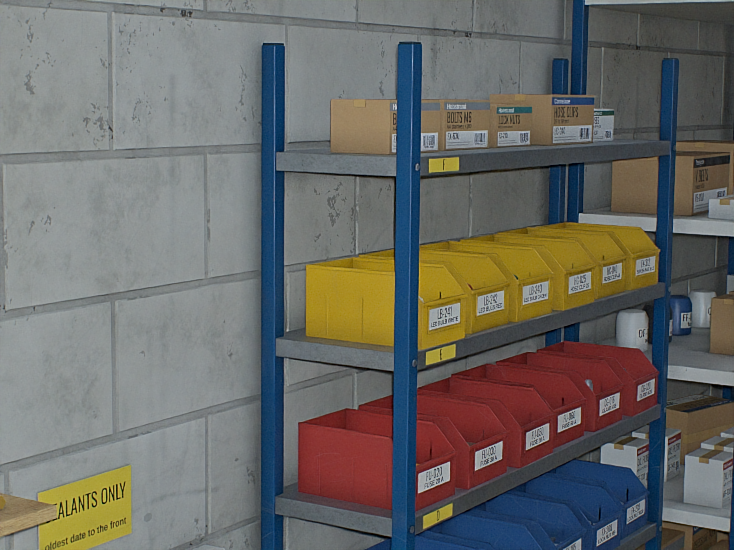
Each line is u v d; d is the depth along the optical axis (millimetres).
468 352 2585
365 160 2417
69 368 2191
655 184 3512
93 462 2249
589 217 3506
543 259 2920
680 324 3847
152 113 2303
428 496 2534
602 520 3166
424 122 2526
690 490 3511
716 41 4405
